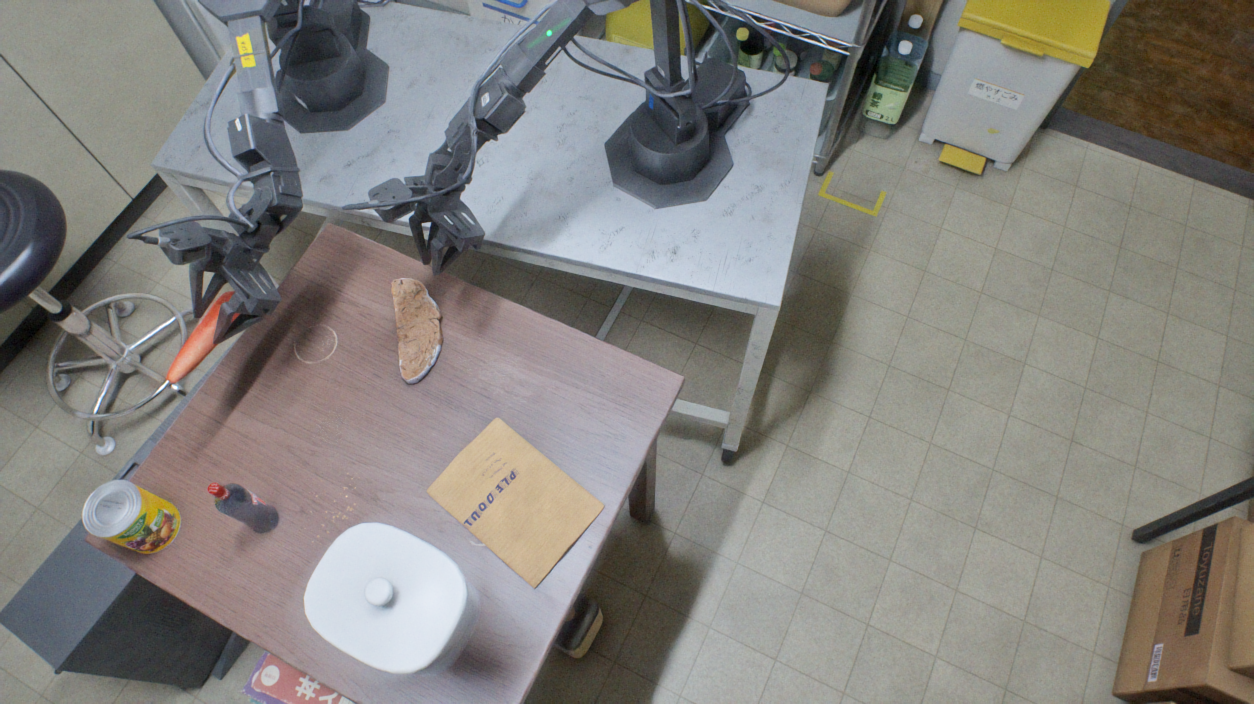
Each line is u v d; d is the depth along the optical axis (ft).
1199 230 7.037
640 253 4.142
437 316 4.062
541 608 3.470
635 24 7.084
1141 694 5.075
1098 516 5.912
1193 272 6.843
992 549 5.817
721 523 5.932
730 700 5.392
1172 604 5.107
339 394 3.933
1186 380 6.392
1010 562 5.773
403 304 4.113
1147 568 5.610
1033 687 5.396
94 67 6.165
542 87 4.663
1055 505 5.954
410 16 4.943
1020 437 6.197
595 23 7.813
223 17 3.262
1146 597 5.457
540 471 3.732
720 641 5.562
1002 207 7.168
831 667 5.476
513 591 3.504
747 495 6.024
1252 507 5.872
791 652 5.523
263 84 3.273
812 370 6.476
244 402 3.920
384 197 3.350
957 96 6.857
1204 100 7.716
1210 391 6.346
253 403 3.917
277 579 3.536
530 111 4.582
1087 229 7.053
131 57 6.426
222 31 6.791
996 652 5.501
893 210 7.166
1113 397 6.335
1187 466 6.072
